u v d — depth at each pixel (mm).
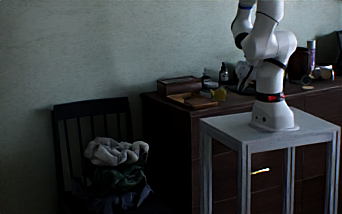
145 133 4079
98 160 3539
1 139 3720
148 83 4082
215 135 3365
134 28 3972
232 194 3914
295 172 4107
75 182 3639
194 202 3800
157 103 3904
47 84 3787
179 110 3737
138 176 3605
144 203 3688
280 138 3213
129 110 3915
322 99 4102
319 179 4210
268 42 3244
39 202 3893
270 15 3236
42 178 3875
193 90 3997
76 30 3808
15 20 3635
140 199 3632
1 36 3616
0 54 3631
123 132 4063
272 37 3257
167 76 4133
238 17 3632
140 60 4029
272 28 3242
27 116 3766
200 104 3729
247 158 3172
